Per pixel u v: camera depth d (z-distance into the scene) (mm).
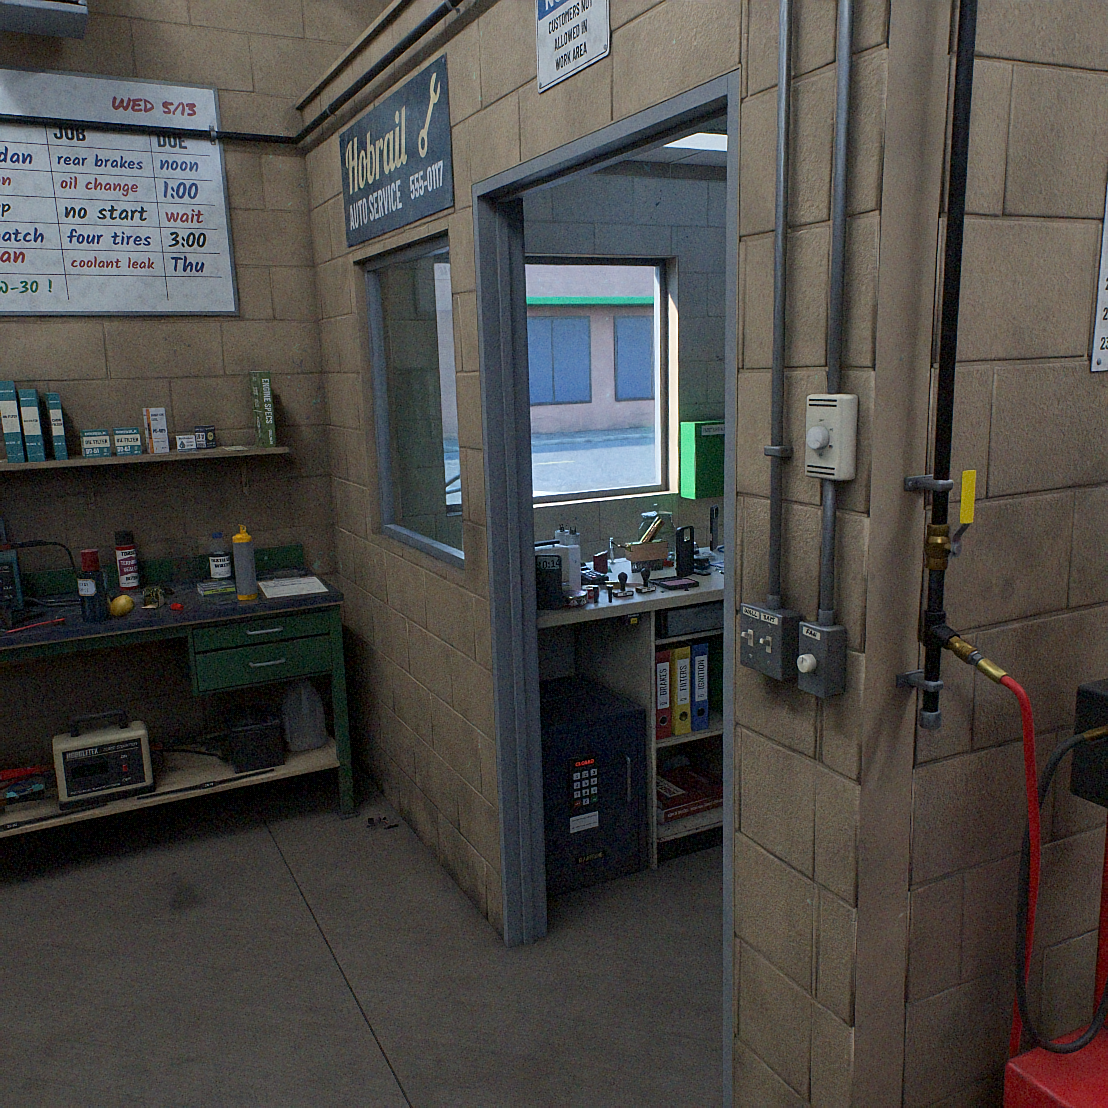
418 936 2969
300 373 3989
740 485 1675
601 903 3115
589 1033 2524
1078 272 1537
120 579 3712
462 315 2657
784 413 1556
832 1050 1636
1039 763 1692
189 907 3175
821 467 1446
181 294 3735
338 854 3480
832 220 1423
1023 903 1437
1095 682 1461
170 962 2887
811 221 1457
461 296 2651
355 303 3501
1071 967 1825
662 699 3253
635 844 3269
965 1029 1718
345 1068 2430
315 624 3589
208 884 3311
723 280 4799
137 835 3678
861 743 1498
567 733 3083
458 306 2676
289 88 3799
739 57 1559
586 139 1990
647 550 3458
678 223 4639
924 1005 1661
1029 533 1587
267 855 3491
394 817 3748
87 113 3511
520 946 2902
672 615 3144
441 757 3249
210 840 3618
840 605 1494
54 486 3664
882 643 1484
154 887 3305
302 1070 2429
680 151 4315
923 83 1344
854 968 1572
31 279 3516
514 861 2857
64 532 3704
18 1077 2449
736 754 1776
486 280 2534
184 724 4011
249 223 3812
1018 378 1518
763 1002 1793
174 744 3568
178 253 3708
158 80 3591
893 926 1596
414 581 3280
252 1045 2524
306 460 4053
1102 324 1576
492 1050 2474
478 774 2954
